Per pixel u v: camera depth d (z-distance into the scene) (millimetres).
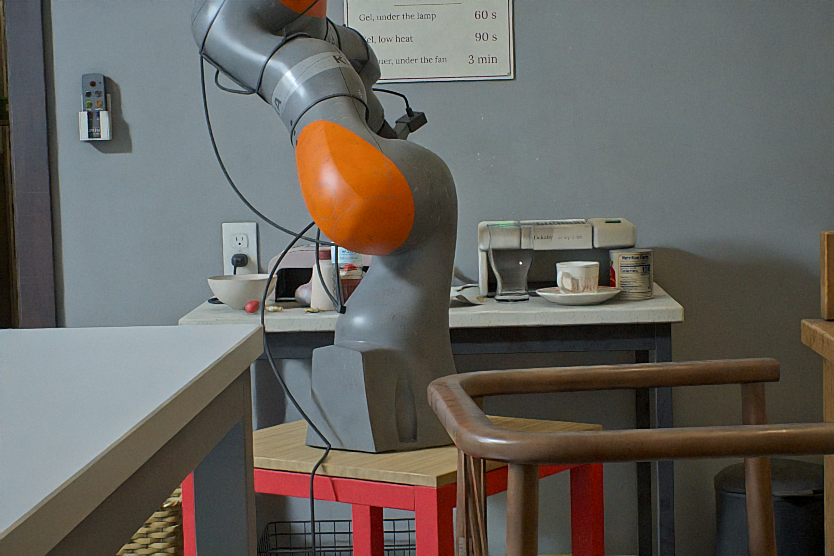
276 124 3737
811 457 3765
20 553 761
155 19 3726
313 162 2647
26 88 3730
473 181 3736
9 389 1151
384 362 2632
